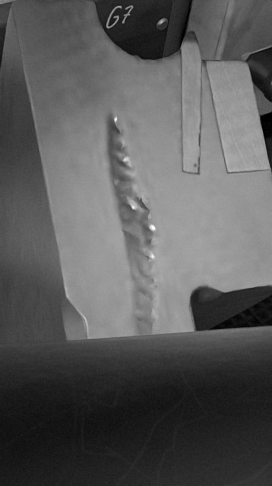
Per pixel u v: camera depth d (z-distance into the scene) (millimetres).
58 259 124
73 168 126
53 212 124
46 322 145
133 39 464
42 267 139
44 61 127
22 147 137
